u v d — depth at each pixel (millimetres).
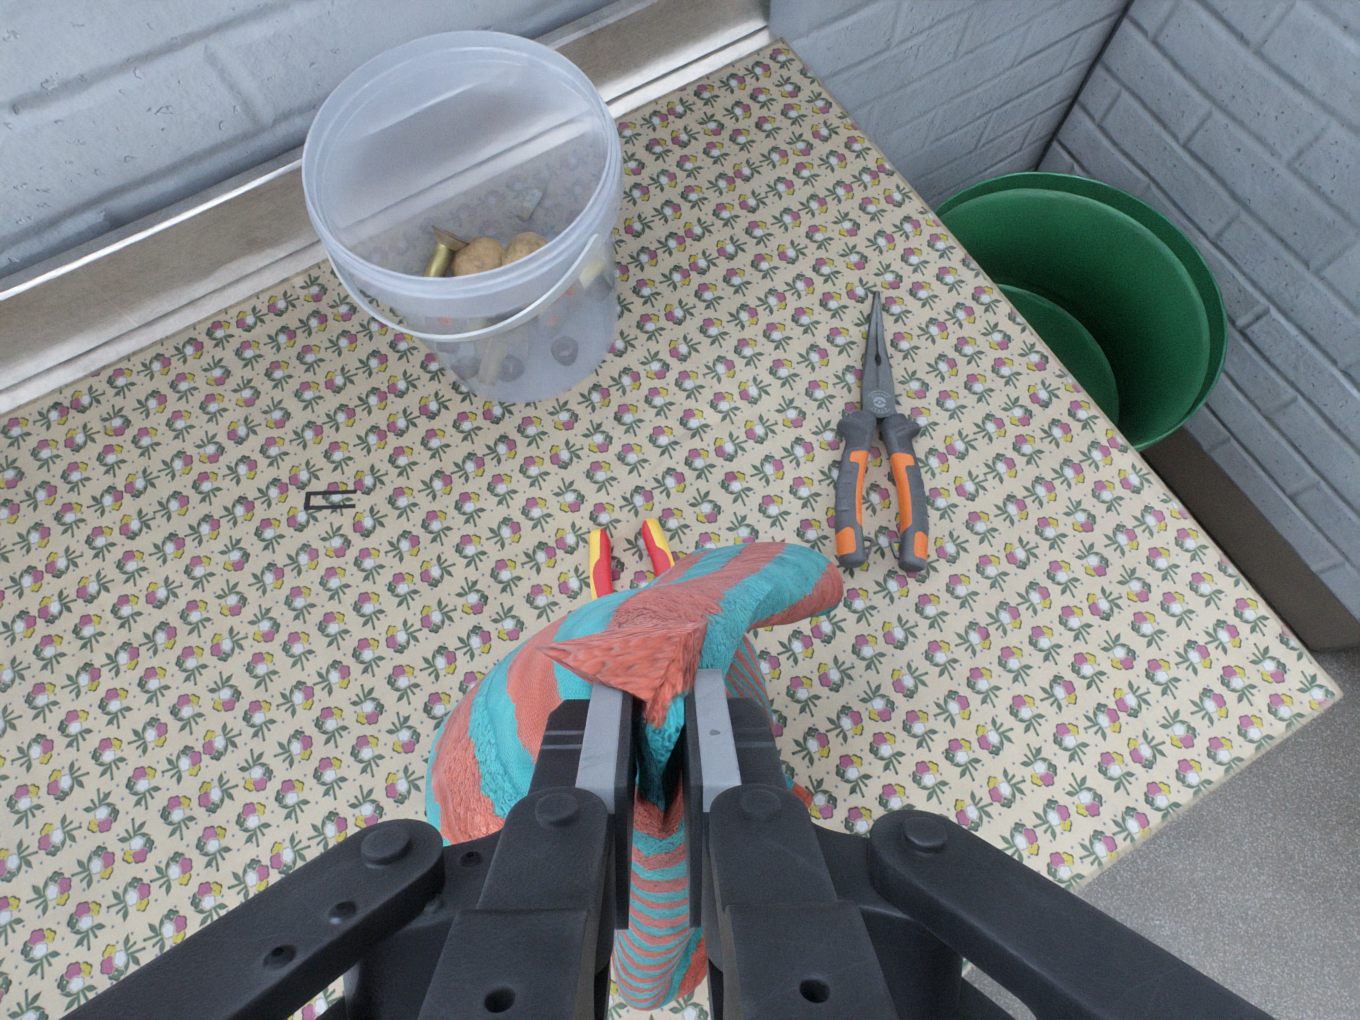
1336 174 990
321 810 525
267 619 567
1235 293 1192
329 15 548
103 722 546
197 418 619
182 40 513
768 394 619
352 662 556
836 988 63
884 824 91
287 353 636
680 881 199
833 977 64
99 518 593
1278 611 1446
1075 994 68
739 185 683
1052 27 1066
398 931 81
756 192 680
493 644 559
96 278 589
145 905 509
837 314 641
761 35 739
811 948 66
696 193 681
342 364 632
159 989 68
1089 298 1166
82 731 544
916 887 81
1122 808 519
